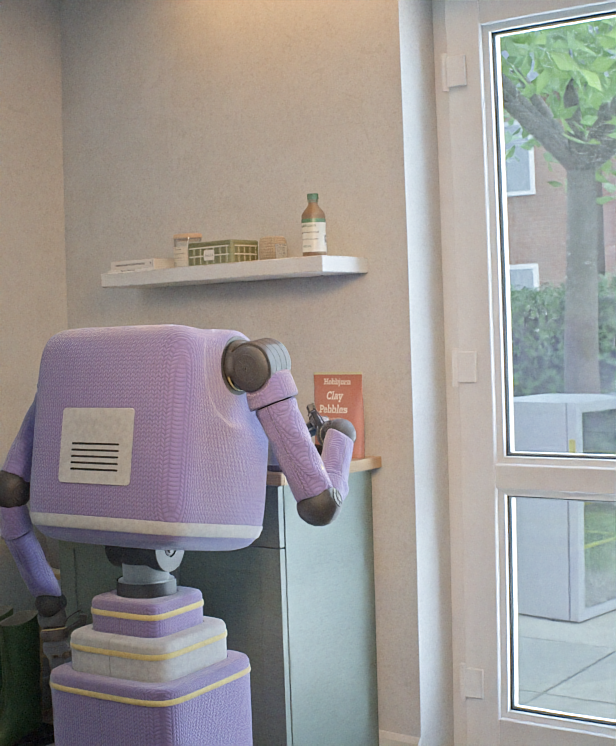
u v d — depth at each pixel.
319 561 2.982
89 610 3.298
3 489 2.644
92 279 3.808
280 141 3.323
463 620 3.215
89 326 3.825
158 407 2.402
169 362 2.408
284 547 2.882
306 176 3.273
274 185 3.342
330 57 3.207
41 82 3.801
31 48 3.767
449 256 3.196
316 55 3.235
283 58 3.304
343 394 3.147
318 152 3.245
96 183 3.780
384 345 3.142
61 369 2.547
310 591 2.953
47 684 3.778
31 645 3.417
